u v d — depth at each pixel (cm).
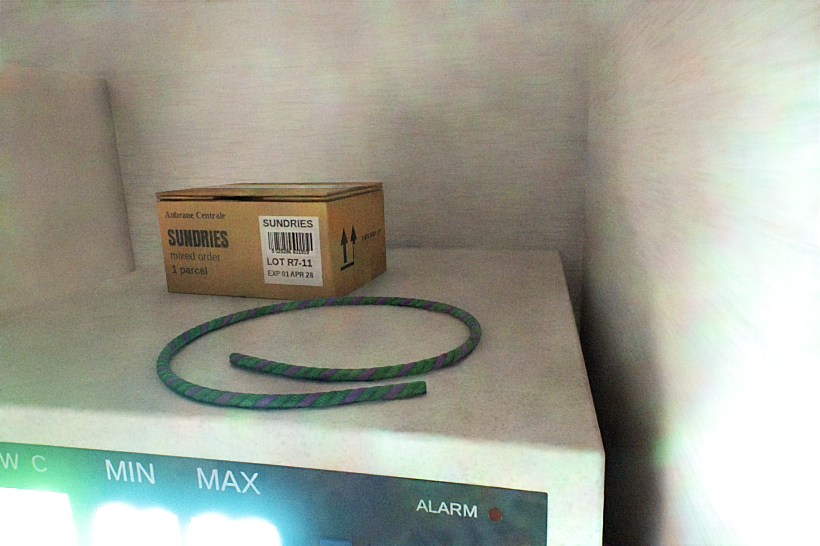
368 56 87.9
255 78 92.6
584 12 80.2
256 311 55.4
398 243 93.6
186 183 99.5
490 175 87.9
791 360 16.7
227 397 36.1
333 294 59.6
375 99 89.1
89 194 94.5
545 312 54.4
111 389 39.8
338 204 59.7
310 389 38.6
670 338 31.0
